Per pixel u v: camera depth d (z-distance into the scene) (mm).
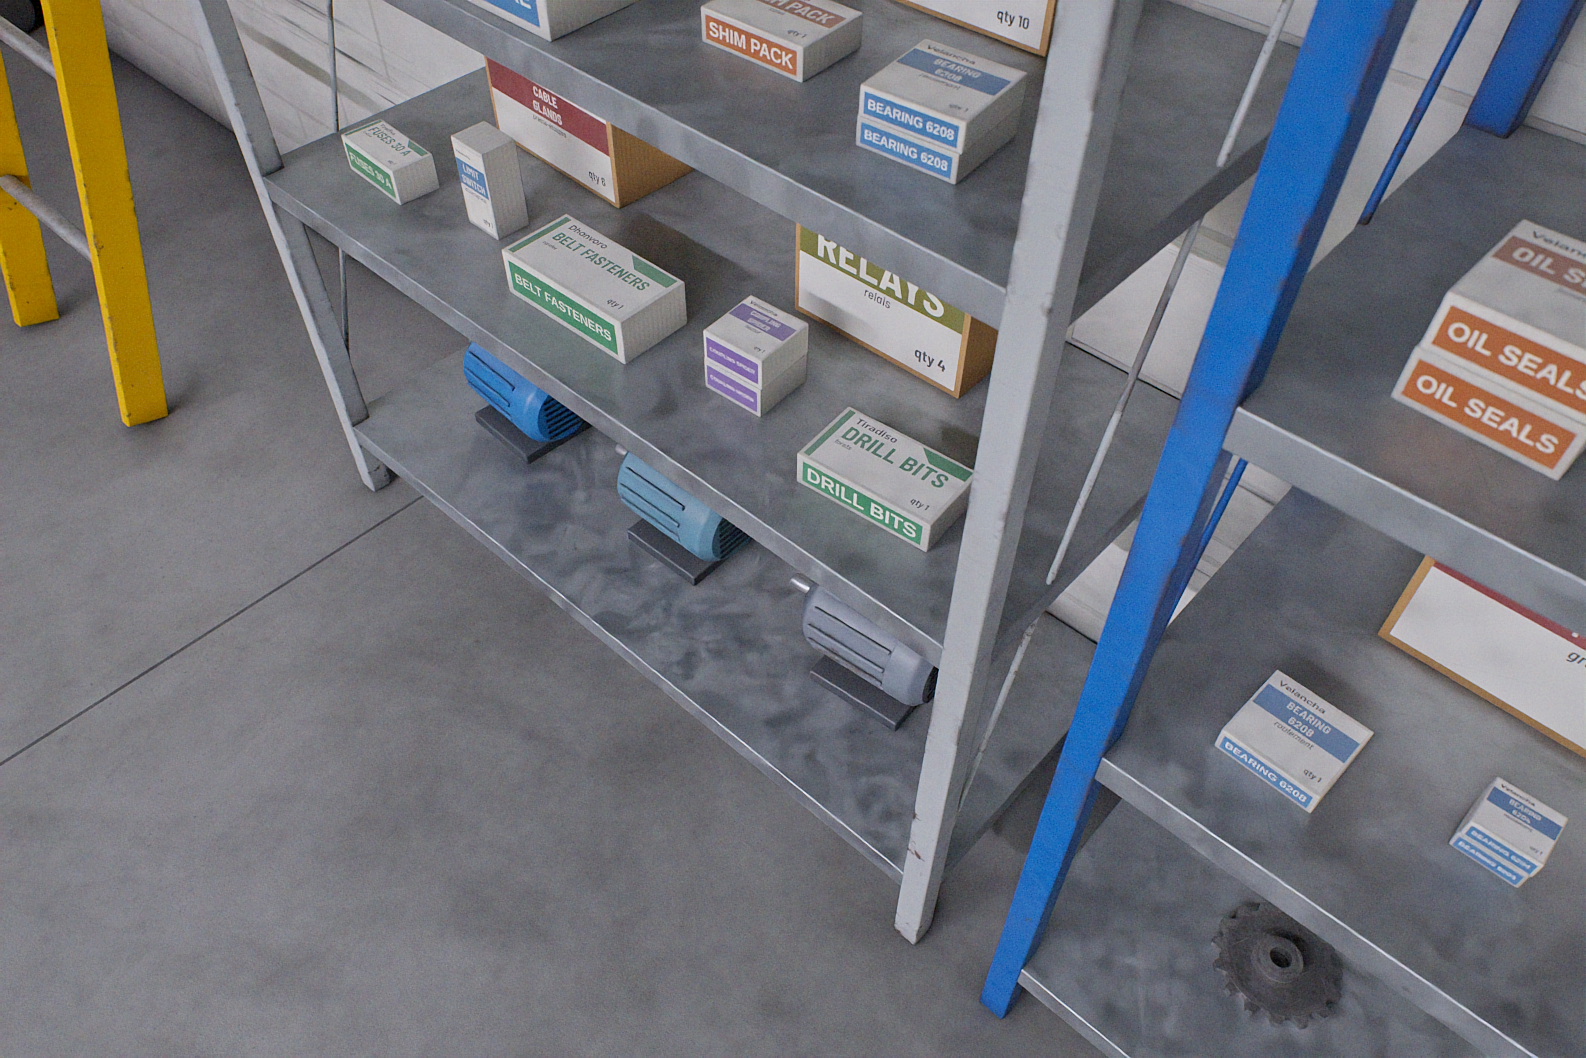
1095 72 669
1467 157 920
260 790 1672
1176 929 1397
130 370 2071
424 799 1665
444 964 1512
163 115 2854
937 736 1196
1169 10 1079
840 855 1615
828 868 1603
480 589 1913
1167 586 857
